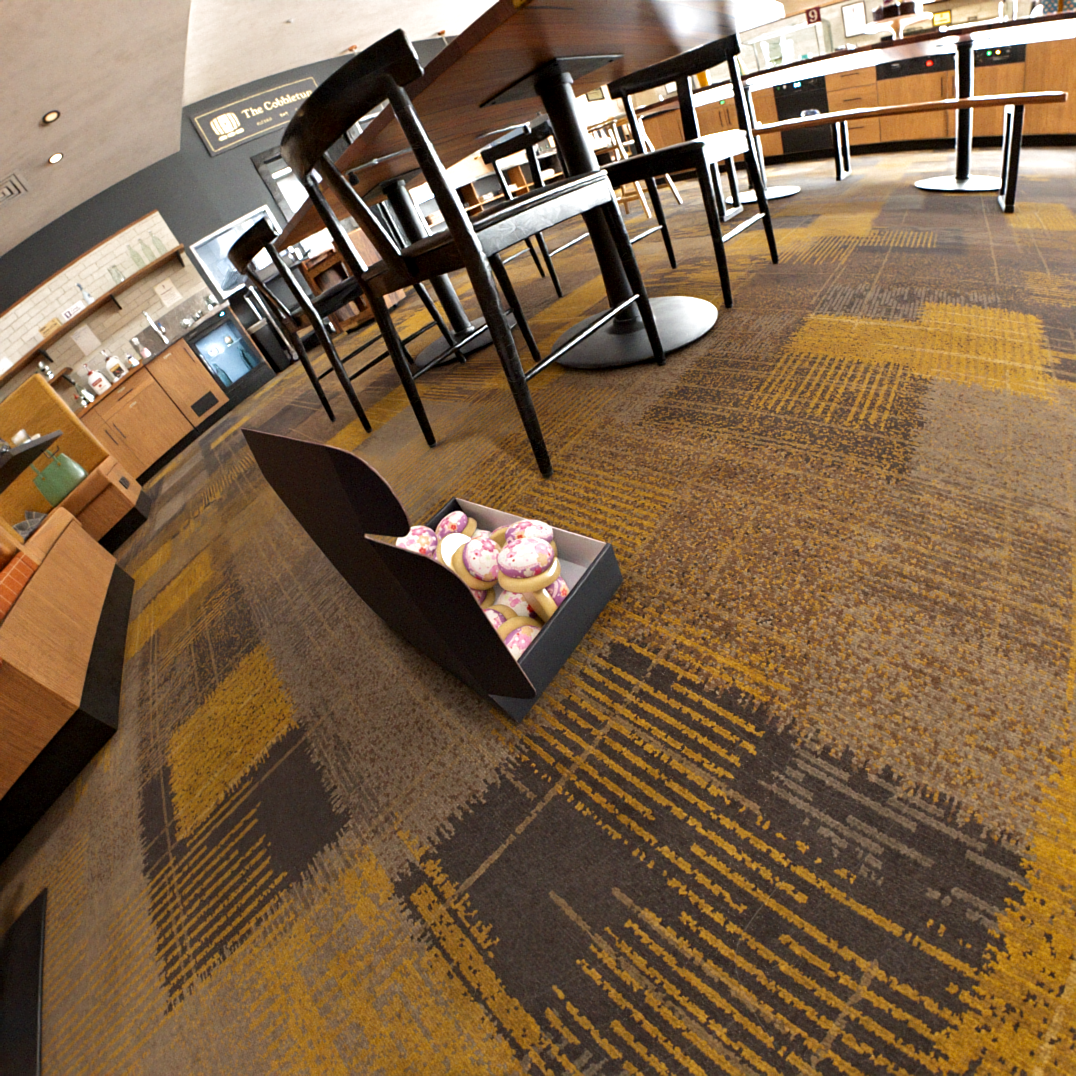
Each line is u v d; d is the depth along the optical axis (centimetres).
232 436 263.8
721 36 67.6
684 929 28.7
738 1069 19.3
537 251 310.7
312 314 115.1
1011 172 91.0
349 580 59.3
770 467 62.2
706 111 350.1
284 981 33.7
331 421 171.5
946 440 51.0
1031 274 69.6
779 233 150.1
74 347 288.0
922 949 19.8
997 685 29.6
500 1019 27.3
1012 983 14.9
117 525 206.7
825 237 130.6
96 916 44.6
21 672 61.5
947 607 37.0
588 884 34.3
